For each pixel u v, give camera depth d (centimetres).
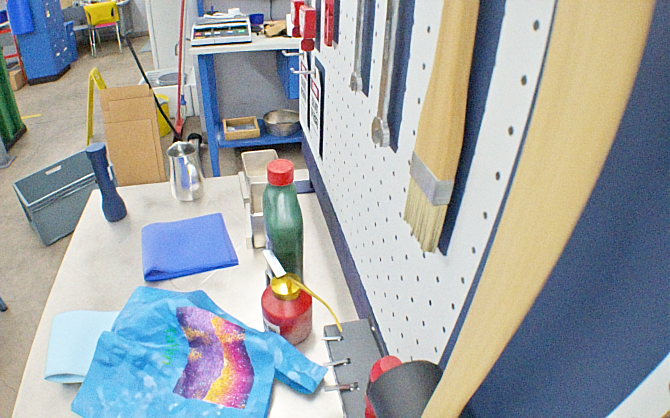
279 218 55.8
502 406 19.3
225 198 88.3
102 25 539.2
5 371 135.2
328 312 63.1
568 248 14.3
